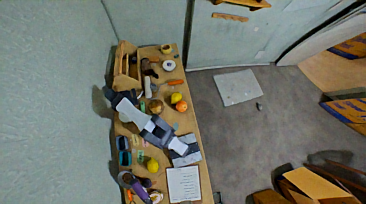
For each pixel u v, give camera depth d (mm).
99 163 534
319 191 1004
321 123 1645
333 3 1082
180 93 929
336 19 1409
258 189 1206
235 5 905
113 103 469
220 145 1497
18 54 284
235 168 1357
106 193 496
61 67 376
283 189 1167
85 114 531
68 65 414
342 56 2491
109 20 897
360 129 1599
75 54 463
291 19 1106
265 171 1306
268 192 1144
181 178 675
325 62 2399
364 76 2179
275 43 1503
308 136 1531
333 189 1025
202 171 701
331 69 2283
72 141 383
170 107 880
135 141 767
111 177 600
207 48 1535
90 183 417
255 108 1732
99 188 459
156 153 743
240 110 1711
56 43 367
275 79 2019
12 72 269
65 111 376
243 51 1683
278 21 1101
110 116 860
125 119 755
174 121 839
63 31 400
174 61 1057
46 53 332
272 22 1107
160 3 911
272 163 1350
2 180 246
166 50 1046
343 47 2476
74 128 413
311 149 1445
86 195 389
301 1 954
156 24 1151
